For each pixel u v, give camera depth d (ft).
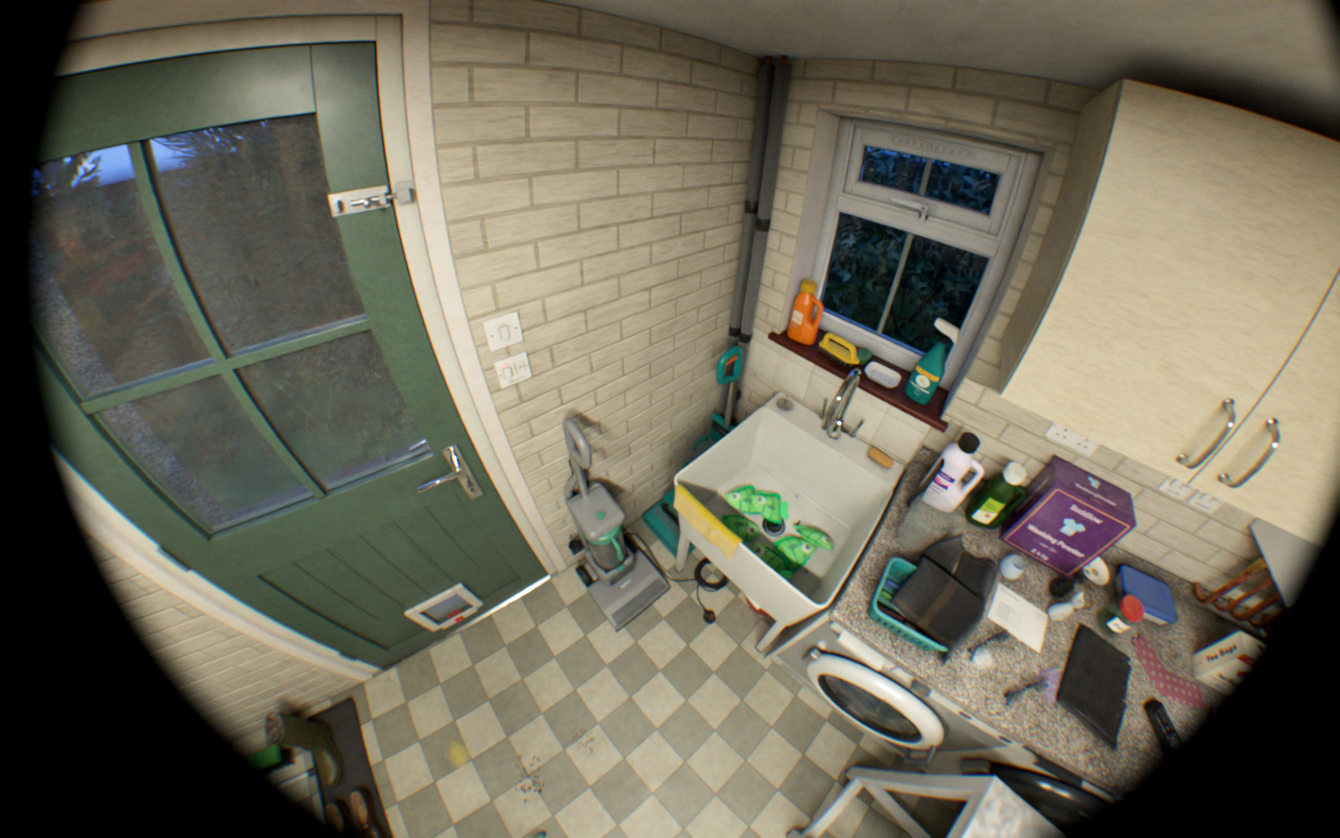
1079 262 1.302
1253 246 0.631
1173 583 1.138
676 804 1.477
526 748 1.772
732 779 1.734
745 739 2.141
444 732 1.654
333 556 1.643
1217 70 0.635
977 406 2.642
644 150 2.812
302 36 0.986
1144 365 1.082
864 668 1.830
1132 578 1.349
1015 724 0.864
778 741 2.105
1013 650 1.308
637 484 4.517
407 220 1.726
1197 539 1.083
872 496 3.181
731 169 3.695
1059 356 1.434
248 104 0.901
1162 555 1.291
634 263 3.161
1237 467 0.652
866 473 3.212
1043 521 1.881
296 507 1.410
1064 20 0.974
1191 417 0.879
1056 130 1.813
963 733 1.192
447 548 2.527
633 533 4.668
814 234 4.055
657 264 3.390
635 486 4.498
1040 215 2.035
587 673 2.710
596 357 3.192
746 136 3.687
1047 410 1.502
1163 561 1.271
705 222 3.682
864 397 3.538
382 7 1.197
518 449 2.812
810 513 3.637
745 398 4.999
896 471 3.173
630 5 1.970
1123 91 0.971
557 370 2.897
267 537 1.210
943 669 1.332
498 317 2.324
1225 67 0.585
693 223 3.553
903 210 3.348
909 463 3.243
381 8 1.195
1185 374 0.914
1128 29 0.785
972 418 2.681
